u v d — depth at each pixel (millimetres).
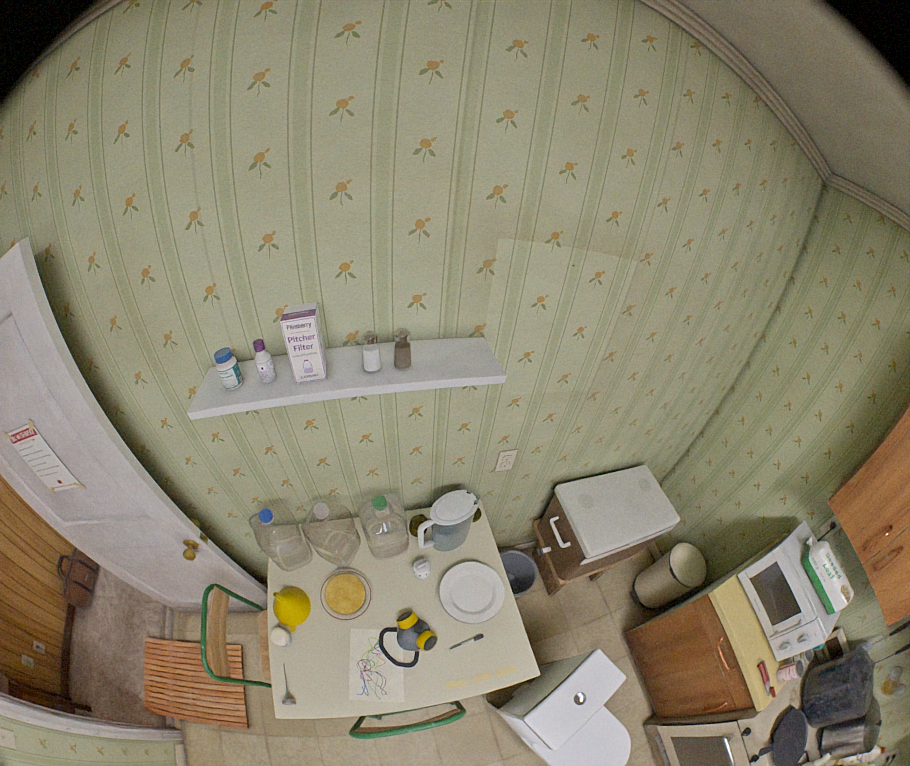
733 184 524
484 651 925
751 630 786
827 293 658
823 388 785
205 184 348
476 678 857
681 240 669
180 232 390
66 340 376
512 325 789
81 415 405
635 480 1443
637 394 1133
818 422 830
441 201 525
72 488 505
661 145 458
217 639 801
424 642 876
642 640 1362
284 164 385
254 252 489
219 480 904
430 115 387
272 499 1045
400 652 897
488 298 717
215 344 594
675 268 739
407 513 1274
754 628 789
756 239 673
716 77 270
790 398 970
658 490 1409
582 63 312
